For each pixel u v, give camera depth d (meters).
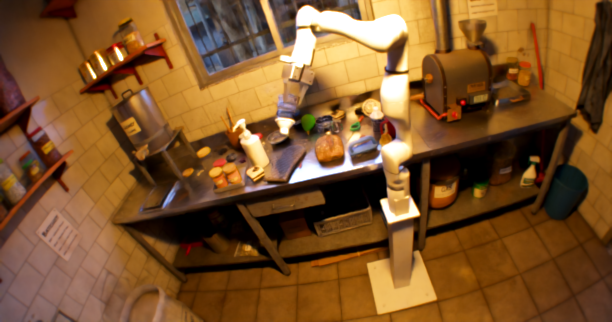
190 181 1.463
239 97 1.560
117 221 1.391
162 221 1.904
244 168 1.376
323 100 1.569
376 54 1.378
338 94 1.542
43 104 0.988
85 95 1.327
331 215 1.796
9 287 0.594
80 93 1.283
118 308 1.222
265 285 1.705
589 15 0.711
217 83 1.501
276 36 1.374
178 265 1.827
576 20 0.827
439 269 1.390
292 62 0.796
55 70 1.072
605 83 0.718
